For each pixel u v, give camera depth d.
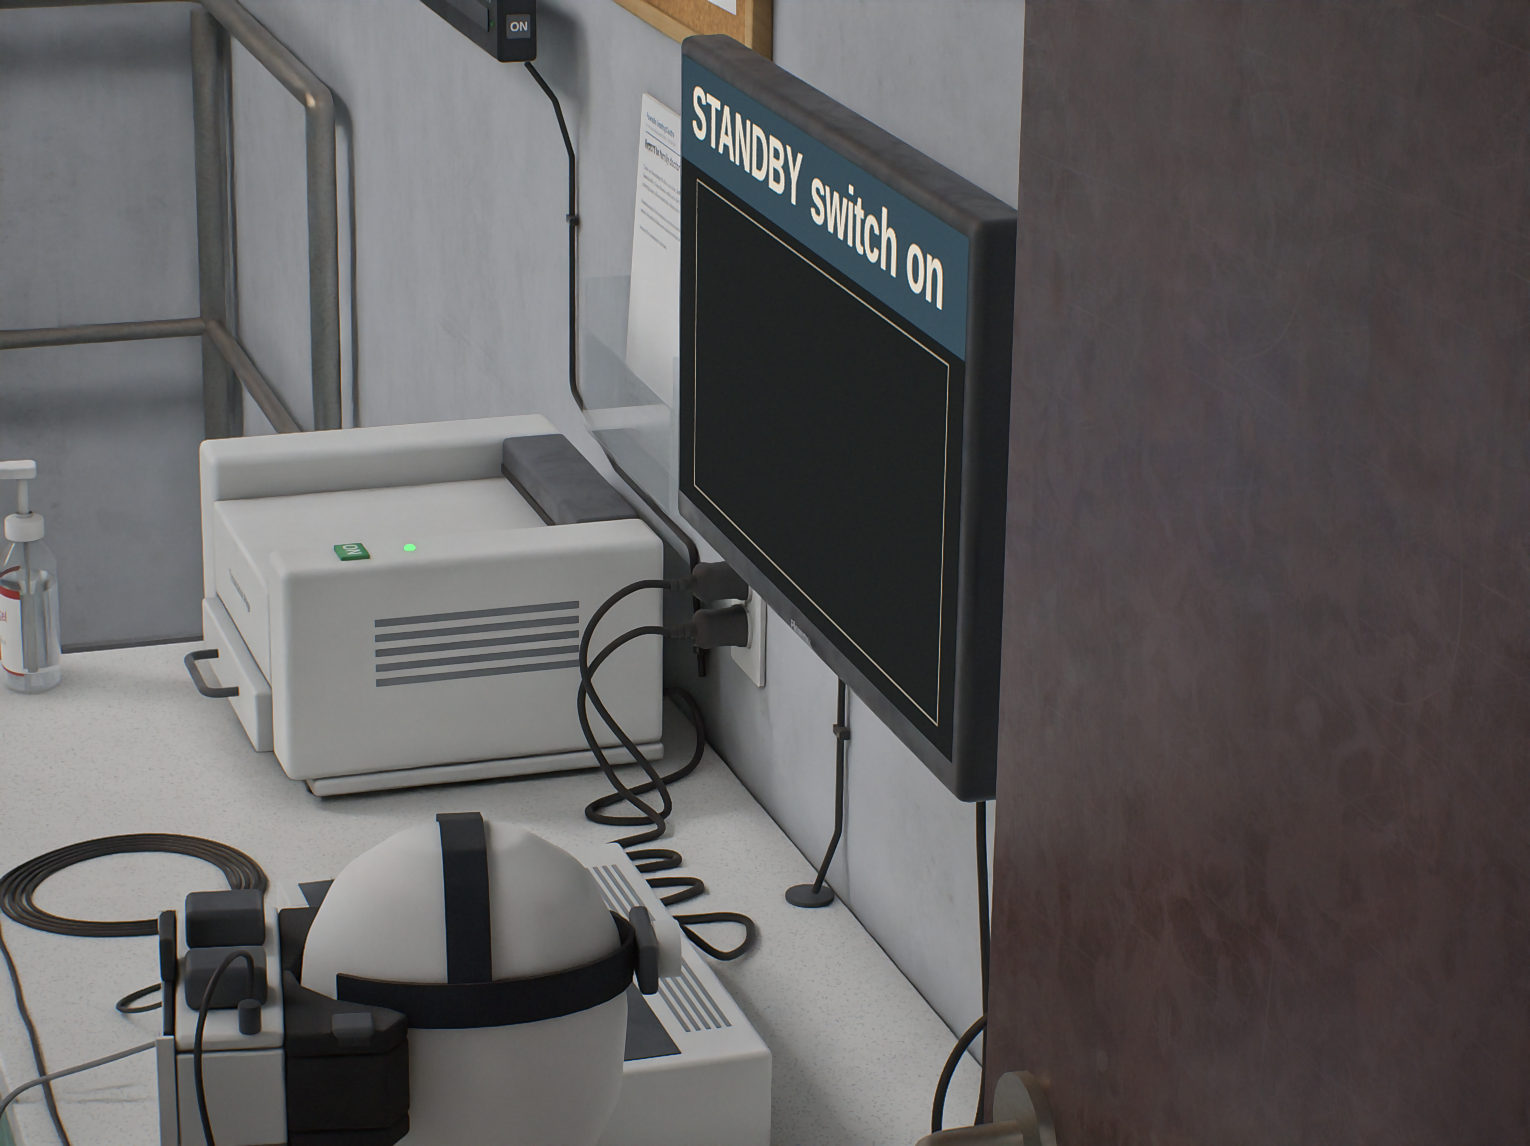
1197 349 1.548
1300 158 1.440
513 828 2.040
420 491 3.082
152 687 3.077
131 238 4.896
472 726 2.862
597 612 2.812
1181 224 1.552
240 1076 1.969
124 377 4.953
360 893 2.011
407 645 2.824
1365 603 1.422
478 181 3.571
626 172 3.075
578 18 3.175
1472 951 1.364
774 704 2.817
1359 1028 1.459
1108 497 1.653
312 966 2.027
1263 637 1.512
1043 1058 1.791
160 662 3.133
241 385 4.945
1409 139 1.354
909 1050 2.460
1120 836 1.675
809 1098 2.393
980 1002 2.445
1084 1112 1.746
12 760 2.920
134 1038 2.460
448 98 3.660
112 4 4.791
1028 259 1.718
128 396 4.963
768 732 2.838
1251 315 1.495
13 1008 2.500
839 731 2.645
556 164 3.288
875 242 2.215
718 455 2.560
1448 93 1.323
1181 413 1.569
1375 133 1.379
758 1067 2.267
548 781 2.895
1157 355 1.588
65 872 2.715
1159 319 1.582
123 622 5.061
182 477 5.022
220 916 2.051
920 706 2.213
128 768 2.908
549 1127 2.045
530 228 3.396
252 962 1.954
